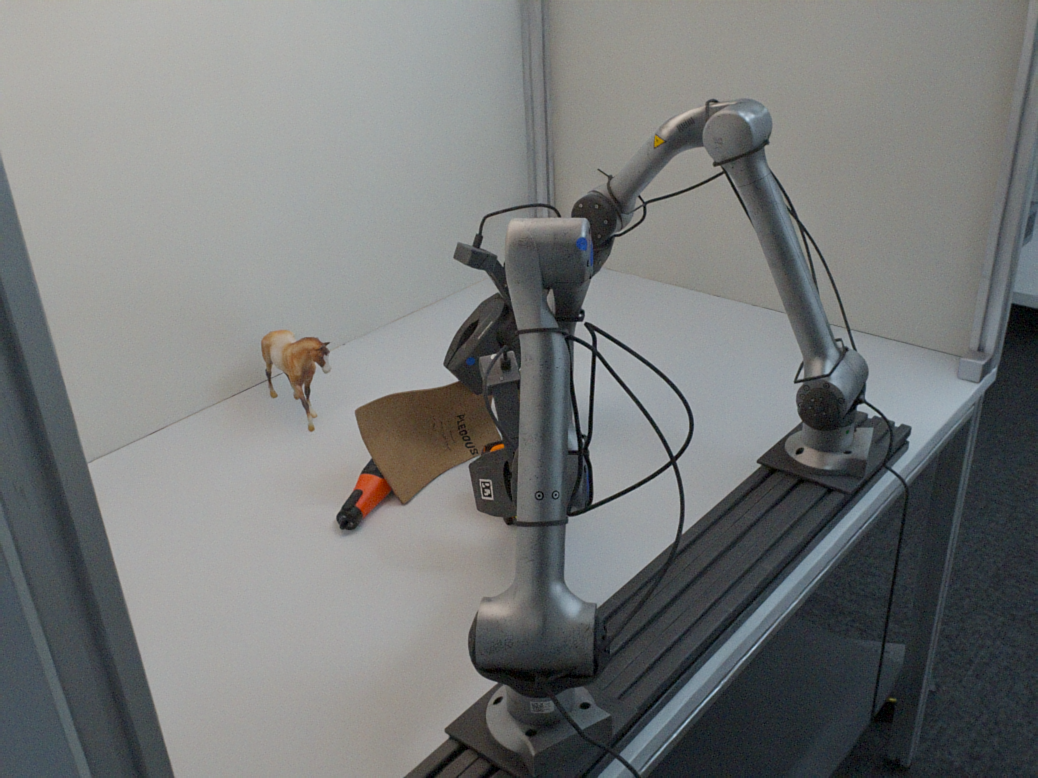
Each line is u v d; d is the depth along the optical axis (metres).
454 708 1.076
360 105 1.762
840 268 1.815
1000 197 1.555
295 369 1.570
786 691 1.989
